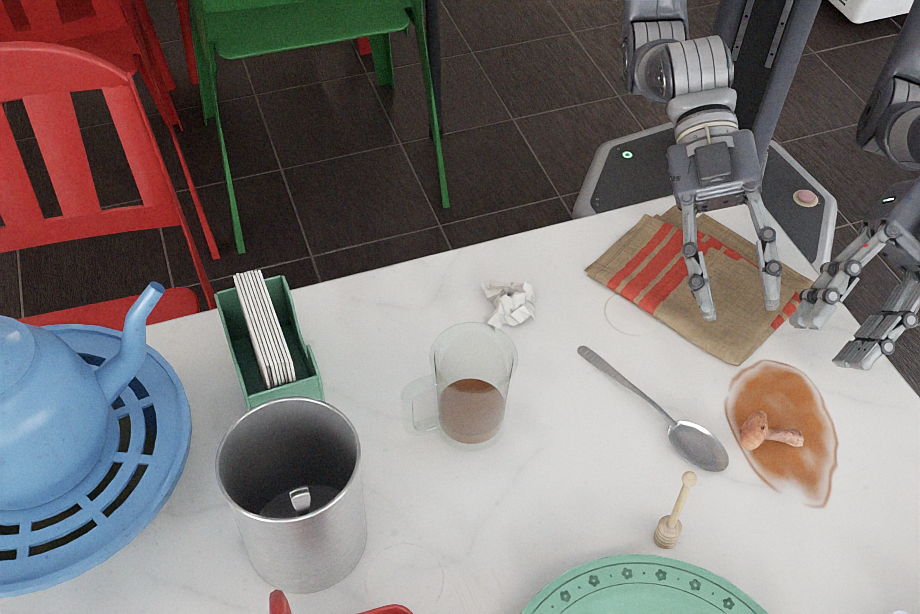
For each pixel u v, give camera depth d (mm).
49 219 1270
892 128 1108
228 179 1911
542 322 963
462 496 832
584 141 2299
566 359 933
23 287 1954
